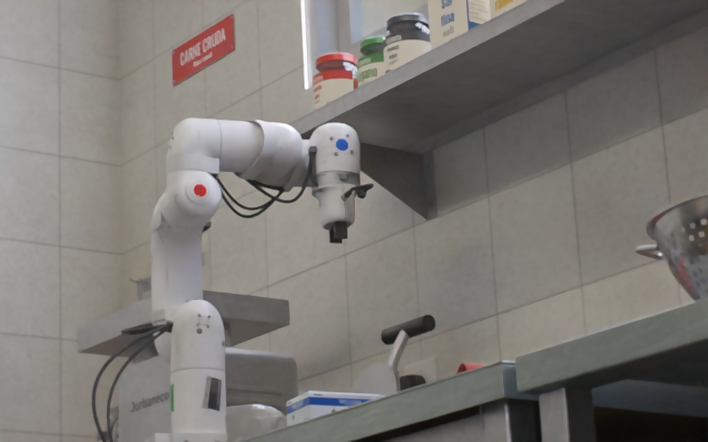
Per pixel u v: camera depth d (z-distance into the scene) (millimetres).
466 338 3176
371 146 3269
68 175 4124
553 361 1956
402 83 2996
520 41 2922
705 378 2109
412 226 3335
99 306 4084
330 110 3143
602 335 1903
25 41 4149
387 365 3042
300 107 3668
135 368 3313
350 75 3270
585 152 3004
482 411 2073
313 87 3290
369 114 3204
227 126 2941
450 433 2124
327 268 3524
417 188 3305
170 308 2938
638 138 2912
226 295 3294
